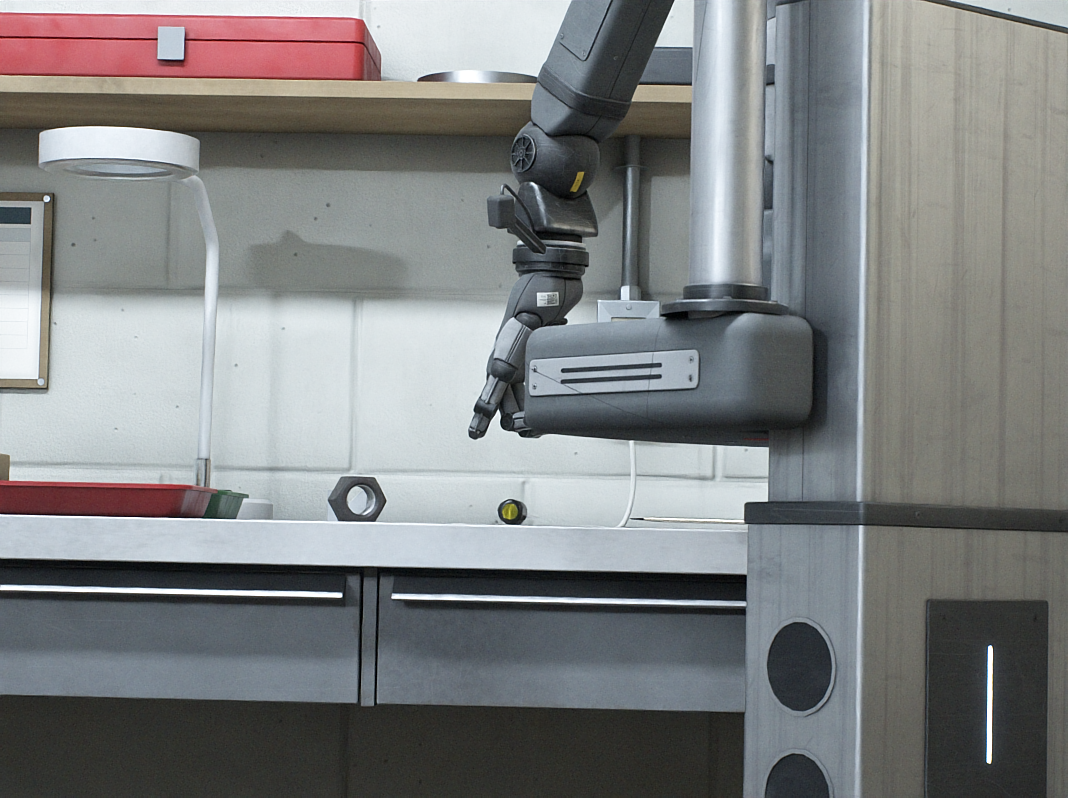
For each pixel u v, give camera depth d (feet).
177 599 7.566
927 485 6.196
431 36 9.862
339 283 9.822
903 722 6.041
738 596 7.463
